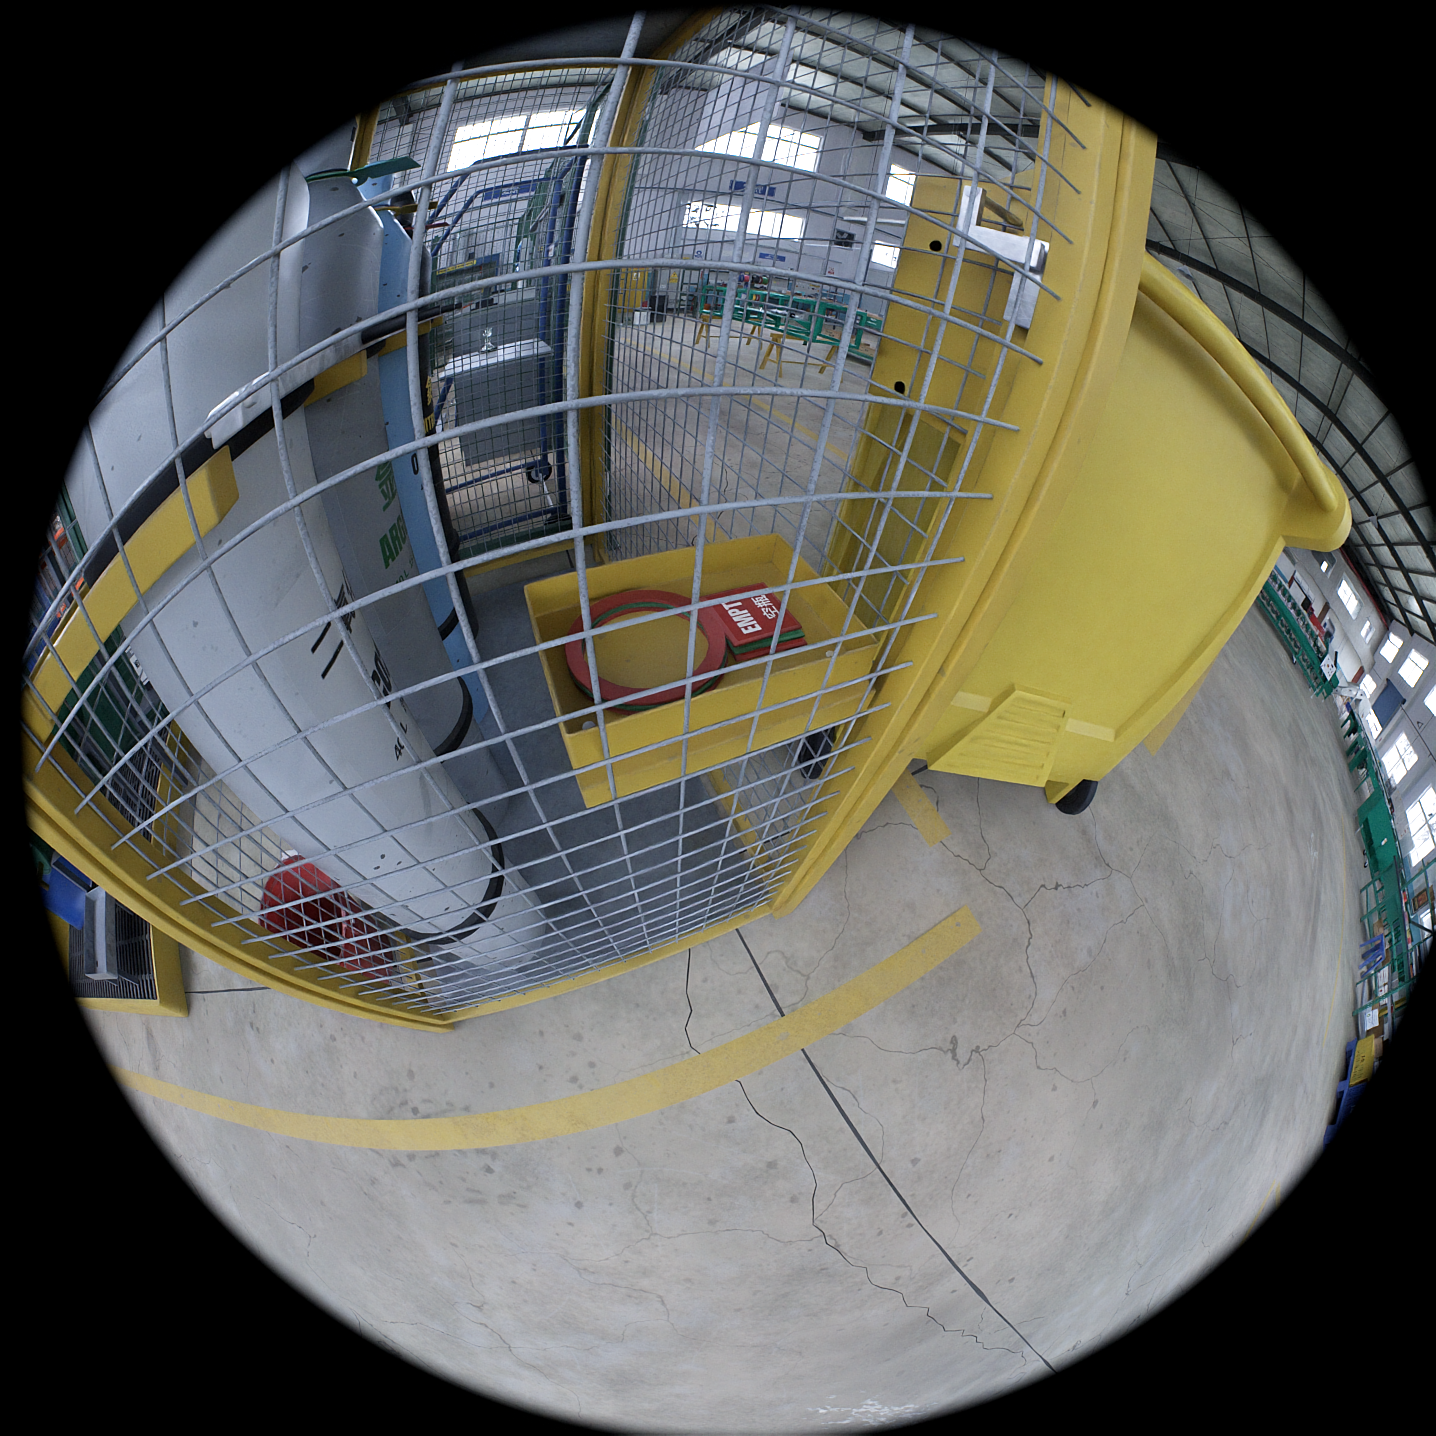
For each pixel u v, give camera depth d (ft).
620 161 1.384
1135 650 2.294
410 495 2.094
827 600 1.405
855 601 0.894
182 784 2.347
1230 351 0.423
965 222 0.287
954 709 2.907
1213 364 0.684
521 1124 1.984
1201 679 6.198
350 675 0.927
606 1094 2.260
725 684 1.264
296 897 2.042
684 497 6.323
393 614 1.678
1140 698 2.602
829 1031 2.695
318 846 0.977
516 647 4.281
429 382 2.279
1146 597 1.976
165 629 0.299
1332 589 25.408
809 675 1.217
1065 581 2.072
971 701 2.874
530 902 1.290
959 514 1.002
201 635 0.404
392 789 1.178
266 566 0.531
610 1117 2.159
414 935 1.722
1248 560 1.434
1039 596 2.190
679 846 1.443
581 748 1.018
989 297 0.635
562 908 2.969
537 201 5.275
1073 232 0.251
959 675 1.249
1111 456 1.439
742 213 0.263
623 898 3.083
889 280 28.293
